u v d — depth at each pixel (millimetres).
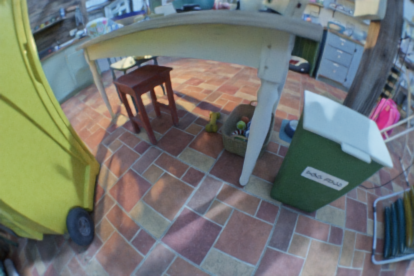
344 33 1242
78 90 1889
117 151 954
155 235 582
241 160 901
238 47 347
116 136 1066
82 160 665
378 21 193
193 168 864
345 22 1331
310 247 498
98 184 754
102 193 714
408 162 704
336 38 1350
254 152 563
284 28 215
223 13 249
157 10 637
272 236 572
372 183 671
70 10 1167
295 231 573
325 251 462
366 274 264
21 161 230
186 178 816
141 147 982
